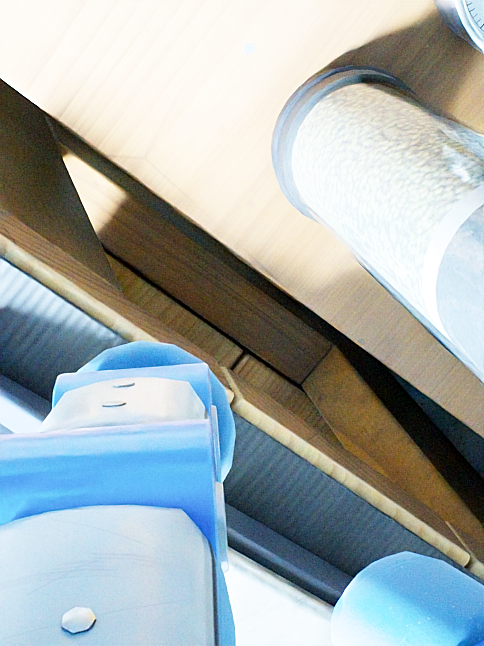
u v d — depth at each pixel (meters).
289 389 0.833
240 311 0.804
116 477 0.090
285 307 0.816
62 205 0.559
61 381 0.128
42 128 0.730
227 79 0.465
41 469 0.091
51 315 0.440
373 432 0.738
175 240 0.775
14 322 0.438
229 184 0.481
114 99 0.457
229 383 0.493
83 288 0.446
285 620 0.452
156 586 0.080
